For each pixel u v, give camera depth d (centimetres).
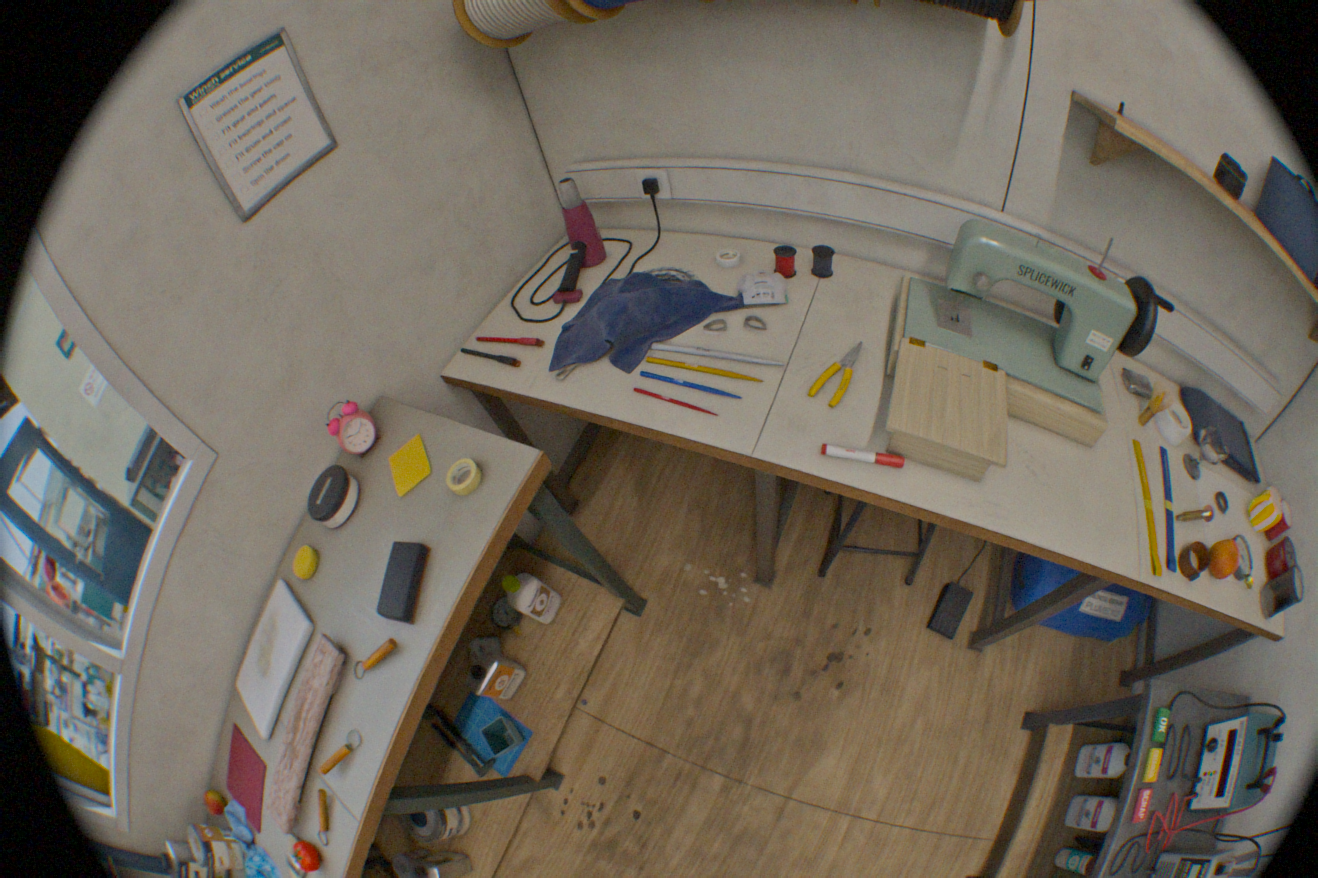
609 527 154.3
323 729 47.0
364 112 49.1
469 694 113.4
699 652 128.9
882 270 90.5
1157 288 50.4
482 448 68.6
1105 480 56.9
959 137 56.7
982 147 55.7
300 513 68.7
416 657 52.2
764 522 98.0
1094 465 58.7
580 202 91.6
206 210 30.2
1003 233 50.9
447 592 56.7
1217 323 42.3
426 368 92.7
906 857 85.2
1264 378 34.4
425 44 50.1
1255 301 28.5
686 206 101.1
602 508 158.4
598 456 169.9
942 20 37.0
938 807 91.2
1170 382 63.1
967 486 62.1
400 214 69.8
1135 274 52.9
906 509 63.8
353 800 41.0
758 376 78.8
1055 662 103.2
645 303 82.5
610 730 120.0
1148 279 51.6
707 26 56.1
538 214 107.5
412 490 66.9
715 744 114.2
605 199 102.3
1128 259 52.3
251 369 51.1
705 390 78.0
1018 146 50.9
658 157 90.3
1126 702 54.6
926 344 66.9
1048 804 69.7
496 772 101.0
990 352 64.1
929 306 71.2
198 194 27.1
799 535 142.5
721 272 96.2
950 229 71.9
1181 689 42.2
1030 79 37.4
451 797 64.9
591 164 95.0
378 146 56.6
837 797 100.1
